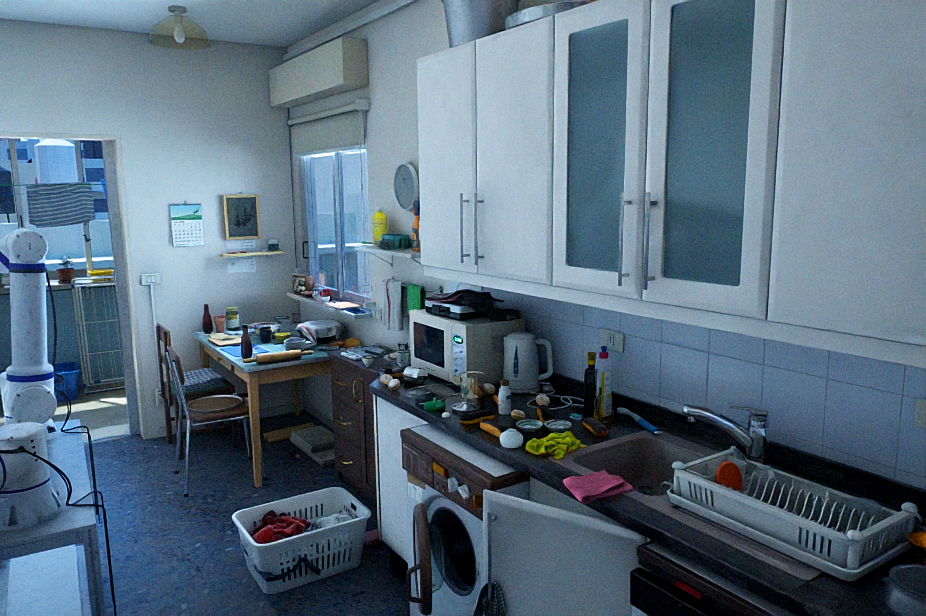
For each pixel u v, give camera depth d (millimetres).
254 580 3214
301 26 4592
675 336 2449
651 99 1989
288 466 4543
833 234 1594
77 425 3097
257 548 3006
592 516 2033
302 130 5109
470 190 2788
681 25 1889
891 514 1724
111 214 4887
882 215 1501
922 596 1358
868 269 1537
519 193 2530
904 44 1432
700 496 1837
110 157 4836
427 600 2311
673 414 2466
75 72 4537
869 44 1488
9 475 2091
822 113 1586
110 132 4692
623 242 2133
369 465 3910
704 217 1890
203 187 5061
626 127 2076
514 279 2619
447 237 2967
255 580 3214
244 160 5193
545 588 2036
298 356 4226
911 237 1458
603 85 2147
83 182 5921
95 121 4635
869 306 1544
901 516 1604
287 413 5630
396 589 3127
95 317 6448
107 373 6566
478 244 2784
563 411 2702
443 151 2924
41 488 2190
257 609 2990
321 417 5409
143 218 4872
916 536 1606
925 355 1478
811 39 1590
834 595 1468
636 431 2470
